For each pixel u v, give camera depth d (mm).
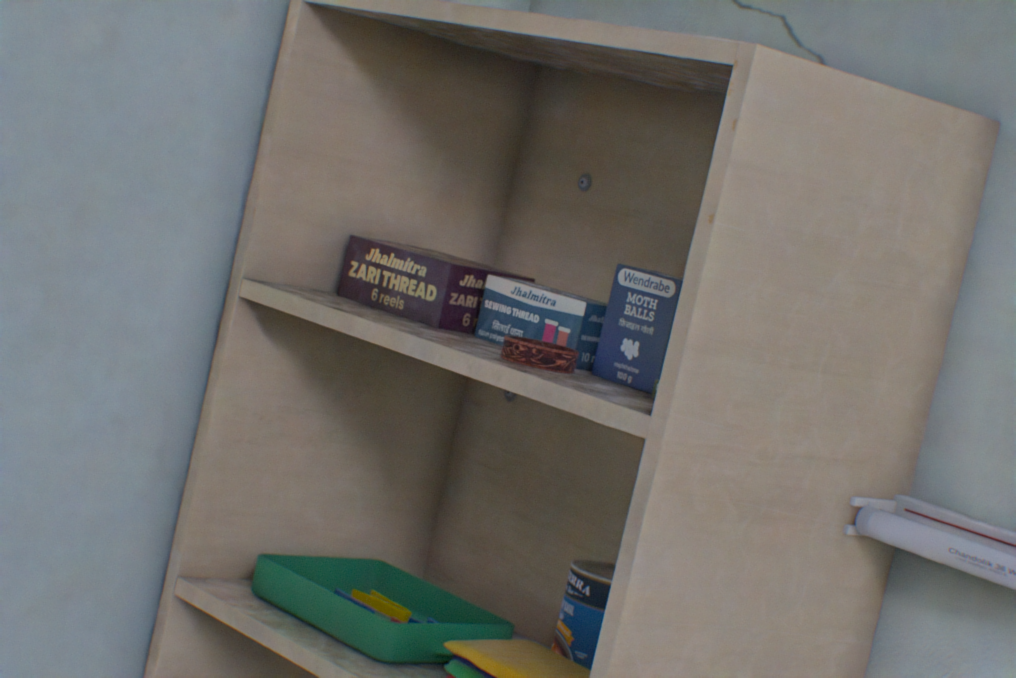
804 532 1661
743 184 1525
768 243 1557
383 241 2000
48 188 1848
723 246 1525
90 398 1923
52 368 1890
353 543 2115
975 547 1607
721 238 1521
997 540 1647
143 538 1996
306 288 2000
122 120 1883
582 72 2075
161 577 2019
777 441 1614
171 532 2016
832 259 1611
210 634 2020
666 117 1998
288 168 1963
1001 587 1666
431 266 1897
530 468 2084
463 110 2089
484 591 2114
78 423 1920
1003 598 1664
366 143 2017
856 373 1661
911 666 1722
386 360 2092
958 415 1716
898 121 1628
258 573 1964
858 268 1634
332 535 2095
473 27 1760
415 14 1802
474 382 2162
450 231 2112
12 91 1805
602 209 2049
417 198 2074
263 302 1924
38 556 1923
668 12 2020
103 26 1850
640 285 1735
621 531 1980
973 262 1722
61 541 1936
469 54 2078
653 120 2010
